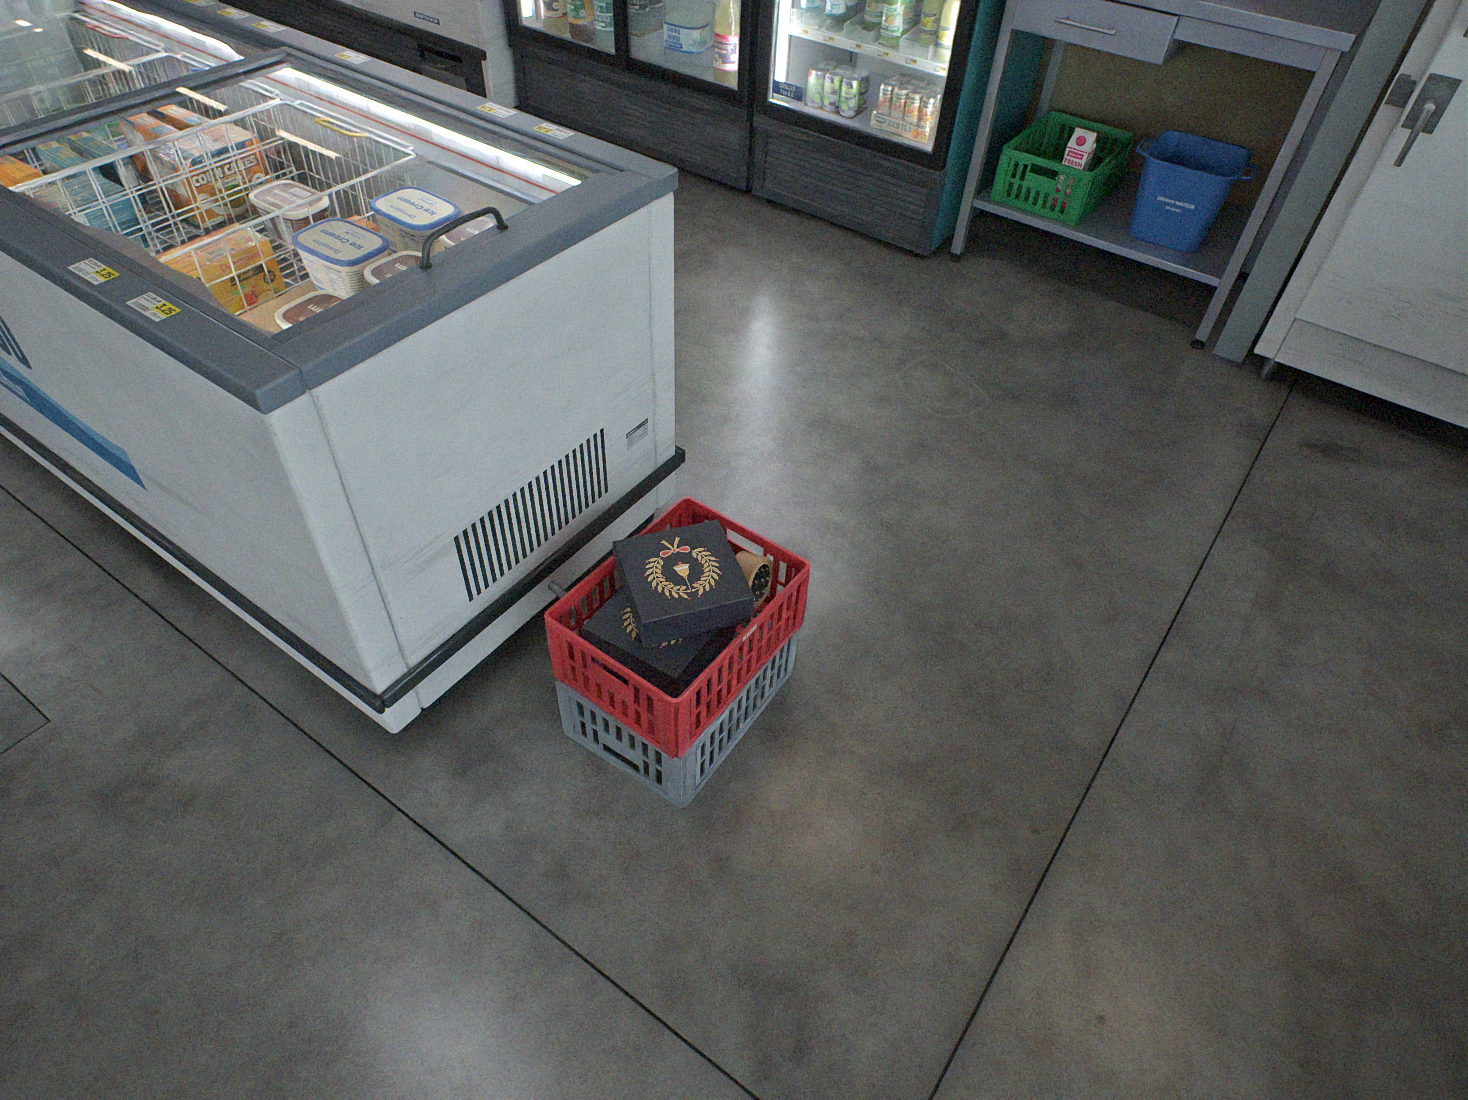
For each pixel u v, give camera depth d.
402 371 1.354
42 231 1.419
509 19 3.626
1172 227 2.816
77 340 1.487
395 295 1.334
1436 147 2.160
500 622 1.855
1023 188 2.970
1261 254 2.635
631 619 1.642
